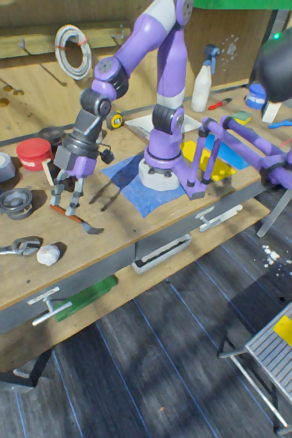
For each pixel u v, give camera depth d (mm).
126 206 673
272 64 185
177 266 1250
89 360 1141
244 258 1582
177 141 627
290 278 1497
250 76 1389
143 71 964
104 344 1193
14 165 777
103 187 723
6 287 495
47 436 948
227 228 1445
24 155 709
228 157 866
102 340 1205
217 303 1366
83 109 403
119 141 907
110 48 832
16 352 944
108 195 700
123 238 597
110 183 737
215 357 1176
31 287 498
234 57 1189
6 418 977
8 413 988
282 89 191
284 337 974
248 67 1297
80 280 618
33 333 995
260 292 1424
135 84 984
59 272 525
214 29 1015
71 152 389
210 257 1578
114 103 989
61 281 568
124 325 1260
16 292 489
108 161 500
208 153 877
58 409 1009
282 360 917
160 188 710
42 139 774
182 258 1285
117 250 585
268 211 1563
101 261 613
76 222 625
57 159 400
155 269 1232
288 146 948
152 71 987
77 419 990
